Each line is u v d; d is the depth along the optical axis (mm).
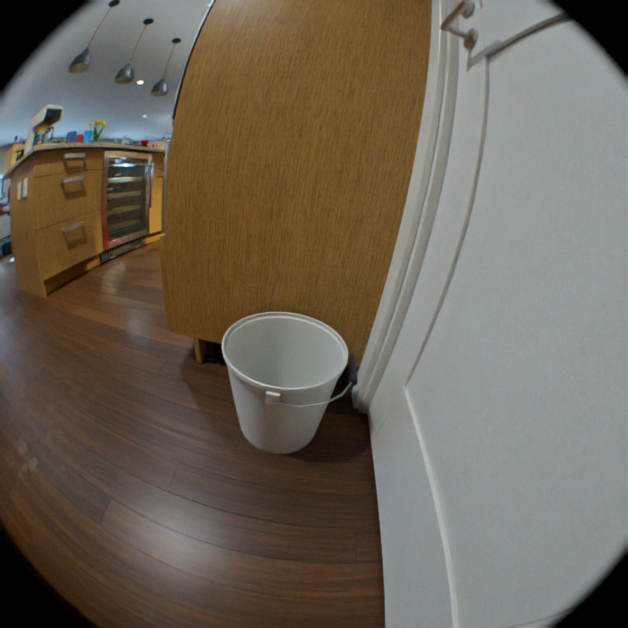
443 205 383
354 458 535
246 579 235
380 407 567
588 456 73
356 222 519
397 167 455
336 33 291
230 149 445
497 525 131
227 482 419
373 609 194
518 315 201
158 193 1755
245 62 333
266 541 319
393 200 491
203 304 630
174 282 602
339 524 375
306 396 406
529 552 73
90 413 424
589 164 82
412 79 344
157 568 189
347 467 509
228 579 225
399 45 295
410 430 384
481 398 238
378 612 186
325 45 312
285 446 497
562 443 106
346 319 634
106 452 359
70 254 936
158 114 3525
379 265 563
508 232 222
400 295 512
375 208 502
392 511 344
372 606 200
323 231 532
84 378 509
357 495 443
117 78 833
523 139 166
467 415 256
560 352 136
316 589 237
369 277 578
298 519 376
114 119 2932
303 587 239
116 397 509
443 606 103
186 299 625
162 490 348
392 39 287
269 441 482
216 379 690
